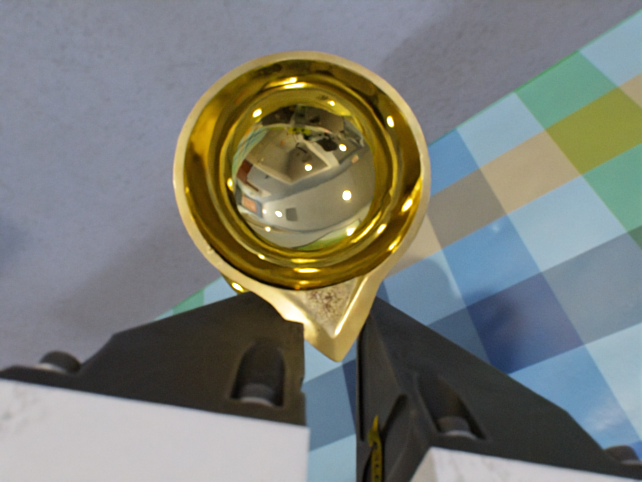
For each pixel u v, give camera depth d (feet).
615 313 0.675
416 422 0.214
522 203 0.852
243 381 0.233
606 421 0.621
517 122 0.947
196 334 0.253
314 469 0.856
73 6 1.193
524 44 1.467
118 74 1.349
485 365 0.298
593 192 0.780
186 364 0.220
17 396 0.169
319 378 0.948
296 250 0.363
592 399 0.642
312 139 0.377
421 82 1.519
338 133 0.372
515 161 0.905
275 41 1.341
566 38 1.473
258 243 0.356
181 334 0.250
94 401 0.174
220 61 1.363
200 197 0.330
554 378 0.684
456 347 0.319
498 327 0.771
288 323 0.296
